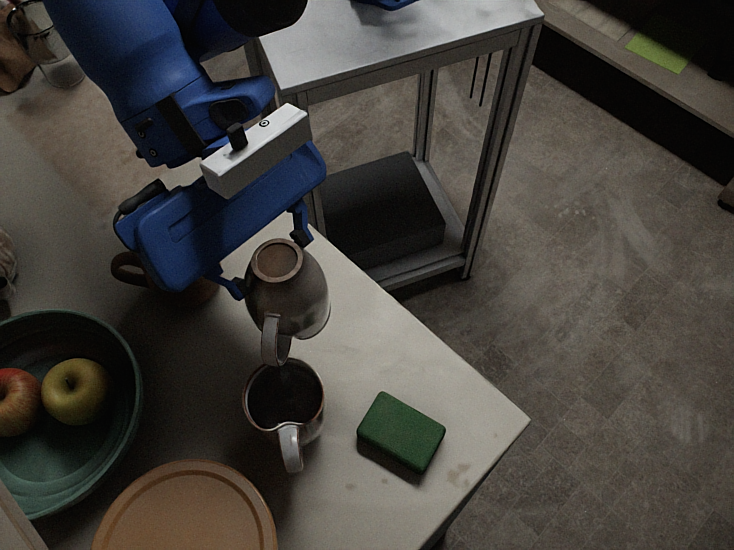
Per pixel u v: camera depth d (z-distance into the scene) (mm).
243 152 470
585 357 1745
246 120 534
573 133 2127
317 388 725
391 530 703
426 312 1816
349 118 2170
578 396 1693
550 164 2066
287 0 522
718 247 1909
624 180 2032
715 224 1948
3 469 727
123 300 843
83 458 733
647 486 1580
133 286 853
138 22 503
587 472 1598
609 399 1688
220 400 776
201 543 627
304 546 696
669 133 2123
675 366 1730
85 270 865
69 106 1010
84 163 954
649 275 1866
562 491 1577
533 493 1575
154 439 754
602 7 2027
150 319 829
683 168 2052
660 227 1945
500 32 1047
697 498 1565
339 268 863
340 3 1070
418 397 775
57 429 750
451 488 723
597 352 1752
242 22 528
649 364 1734
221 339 814
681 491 1574
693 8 2024
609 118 2157
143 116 526
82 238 890
